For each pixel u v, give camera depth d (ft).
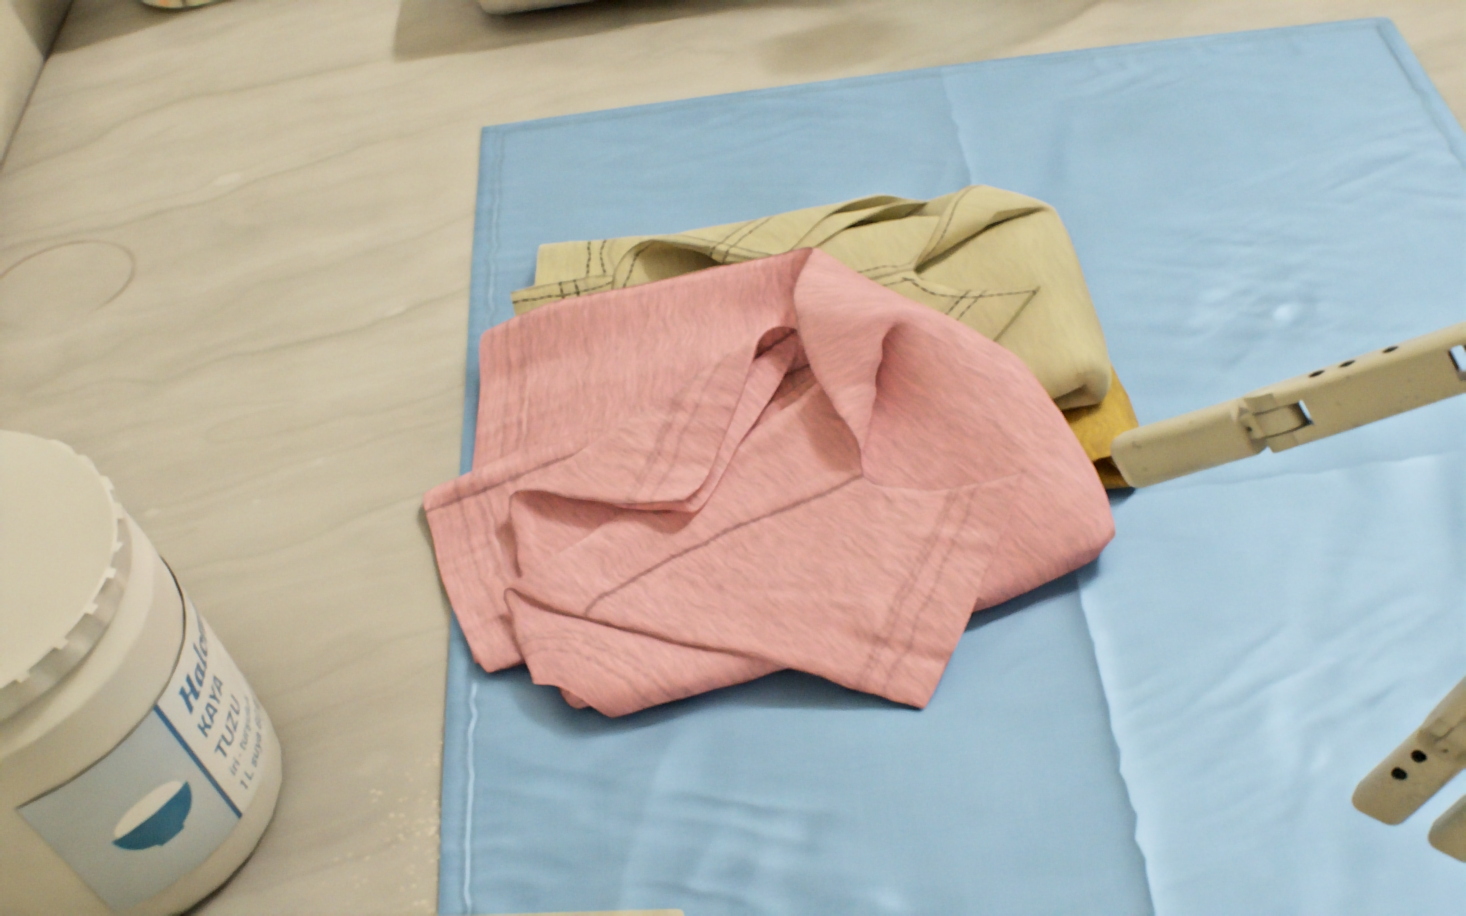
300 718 1.897
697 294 2.133
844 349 1.937
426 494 2.075
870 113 2.501
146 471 2.204
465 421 2.178
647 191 2.446
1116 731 1.735
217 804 1.700
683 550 1.916
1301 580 1.830
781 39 2.670
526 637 1.879
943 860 1.663
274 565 2.060
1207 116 2.393
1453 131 2.303
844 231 2.188
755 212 2.380
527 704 1.863
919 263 2.124
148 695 1.593
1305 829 1.625
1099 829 1.660
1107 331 2.128
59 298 2.484
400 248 2.442
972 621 1.856
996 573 1.836
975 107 2.477
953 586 1.826
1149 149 2.360
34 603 1.522
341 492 2.128
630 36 2.736
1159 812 1.663
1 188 2.712
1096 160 2.358
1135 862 1.629
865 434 1.924
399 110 2.685
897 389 1.941
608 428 2.046
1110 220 2.269
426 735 1.858
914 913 1.628
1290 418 1.361
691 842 1.717
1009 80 2.512
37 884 1.614
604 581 1.903
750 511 1.927
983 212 2.149
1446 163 2.259
